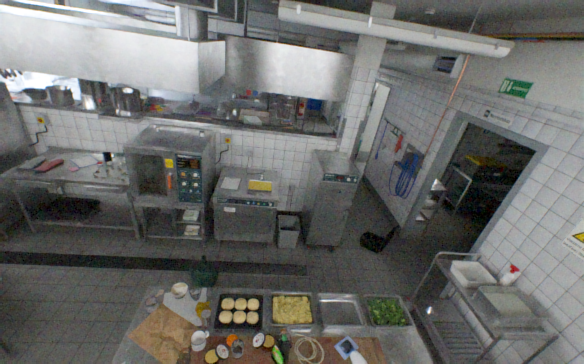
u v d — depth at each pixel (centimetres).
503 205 253.5
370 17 153.1
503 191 544.6
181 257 325.7
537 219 222.7
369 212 481.9
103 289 273.4
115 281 283.5
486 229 269.7
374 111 627.3
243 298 190.0
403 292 328.0
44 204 374.2
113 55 182.6
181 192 292.3
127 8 821.2
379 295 202.6
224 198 306.4
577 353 188.2
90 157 336.9
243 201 310.5
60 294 262.1
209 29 406.7
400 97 465.6
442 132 349.3
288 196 407.4
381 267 361.1
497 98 266.6
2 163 295.9
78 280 278.3
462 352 246.2
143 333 159.3
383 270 356.6
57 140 336.4
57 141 337.1
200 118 349.0
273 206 317.5
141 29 239.4
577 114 200.8
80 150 342.7
